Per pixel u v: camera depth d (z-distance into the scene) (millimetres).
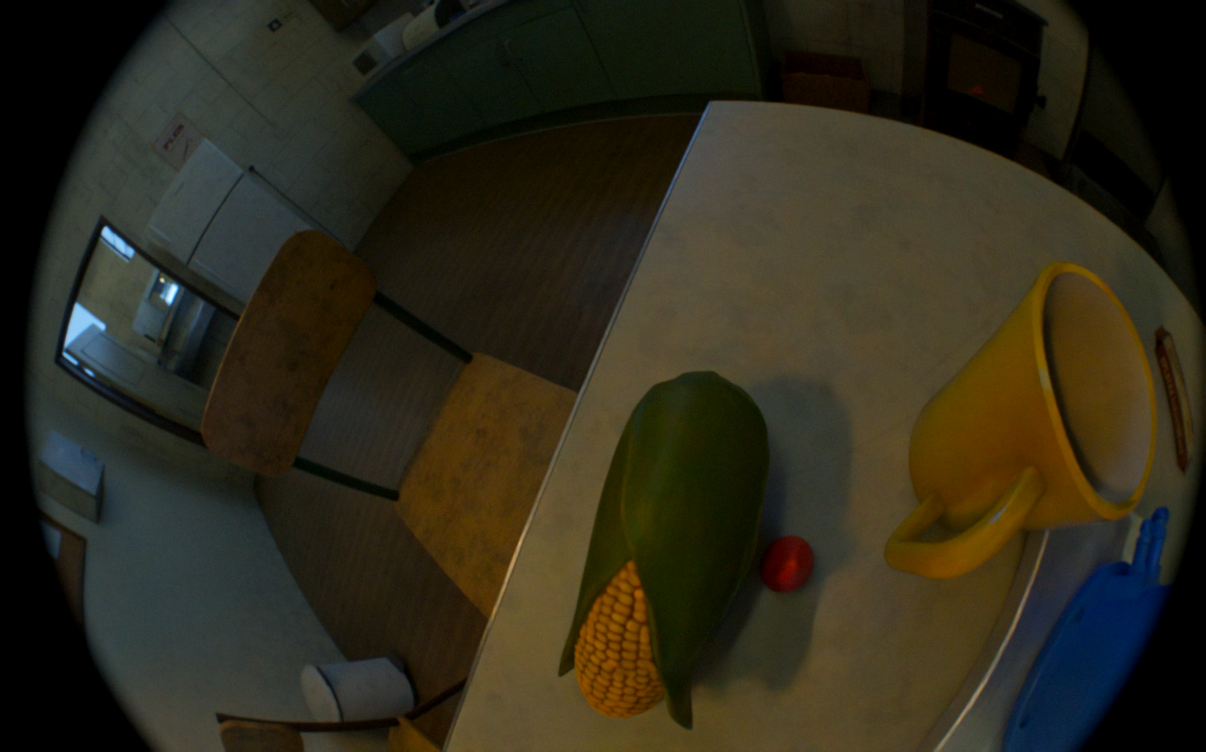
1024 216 132
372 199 2223
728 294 193
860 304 165
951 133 765
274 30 807
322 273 387
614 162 1455
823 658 113
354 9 1030
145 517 593
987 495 70
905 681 91
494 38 1178
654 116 1524
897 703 87
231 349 304
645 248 226
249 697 429
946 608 98
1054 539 69
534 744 132
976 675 69
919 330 148
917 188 173
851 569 125
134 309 1446
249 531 1328
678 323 197
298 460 435
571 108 1621
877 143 196
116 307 1149
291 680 665
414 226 1920
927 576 63
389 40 1323
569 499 182
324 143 1684
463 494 551
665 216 230
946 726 62
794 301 179
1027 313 50
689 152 250
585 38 1123
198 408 1544
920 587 108
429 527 551
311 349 405
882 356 152
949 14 348
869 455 140
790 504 146
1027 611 64
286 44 974
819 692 106
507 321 1289
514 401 581
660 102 1431
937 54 518
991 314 132
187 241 798
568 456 191
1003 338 63
